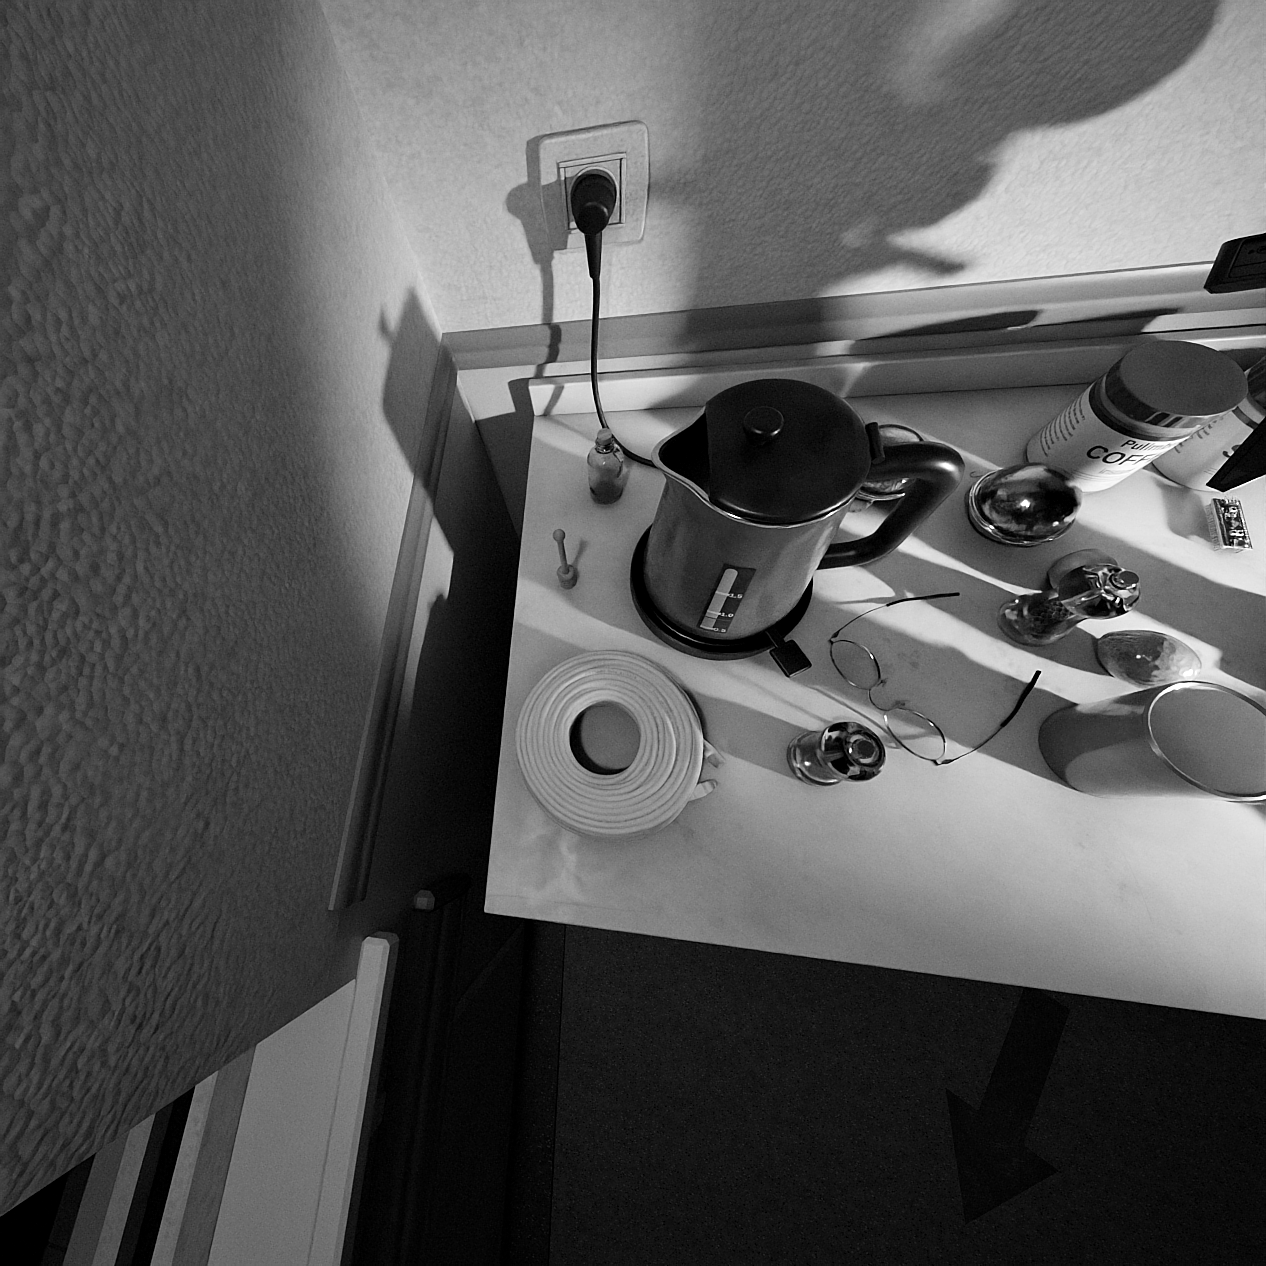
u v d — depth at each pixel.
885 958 0.390
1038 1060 0.989
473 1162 0.762
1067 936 0.376
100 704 0.199
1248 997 0.349
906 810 0.423
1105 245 0.425
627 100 0.363
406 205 0.441
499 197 0.429
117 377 0.203
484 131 0.387
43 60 0.175
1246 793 0.319
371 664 0.416
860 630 0.482
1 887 0.168
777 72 0.343
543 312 0.527
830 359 0.542
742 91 0.353
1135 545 0.468
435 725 0.565
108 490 0.201
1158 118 0.348
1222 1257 0.864
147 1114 0.223
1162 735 0.390
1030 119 0.354
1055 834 0.400
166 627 0.227
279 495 0.300
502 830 0.472
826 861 0.420
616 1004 1.139
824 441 0.314
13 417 0.169
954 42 0.323
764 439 0.306
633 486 0.585
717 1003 1.108
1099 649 0.425
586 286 0.497
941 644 0.465
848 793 0.435
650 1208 1.008
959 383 0.546
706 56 0.338
